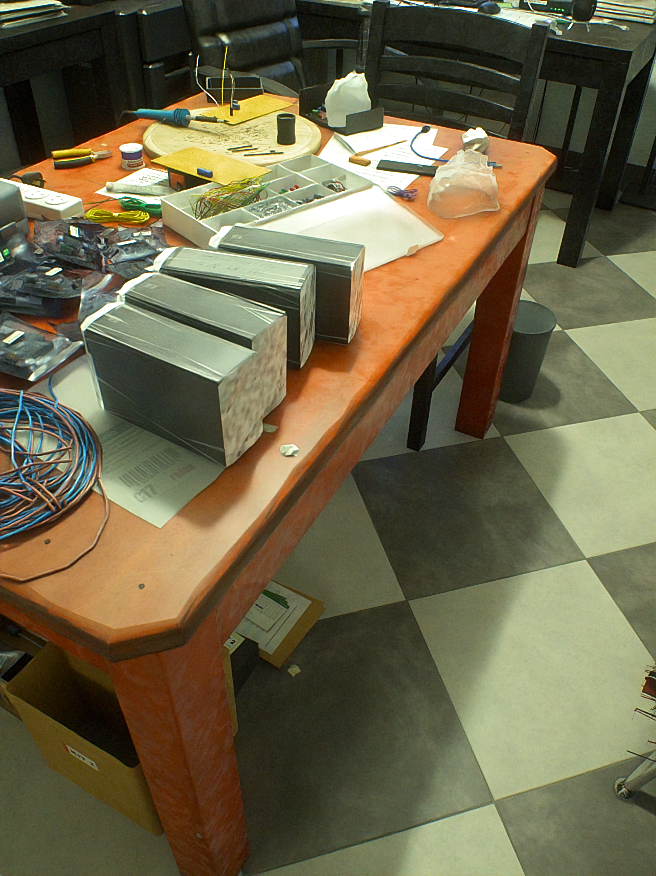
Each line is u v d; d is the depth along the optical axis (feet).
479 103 5.700
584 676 4.582
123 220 3.820
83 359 2.873
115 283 3.354
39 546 2.165
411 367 3.469
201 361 2.269
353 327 3.030
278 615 4.804
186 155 4.230
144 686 2.244
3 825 3.792
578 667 4.630
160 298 2.554
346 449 2.983
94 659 2.354
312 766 4.101
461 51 5.617
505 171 4.560
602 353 7.362
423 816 3.908
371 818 3.893
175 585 2.075
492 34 5.431
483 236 3.841
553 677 4.572
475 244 3.766
